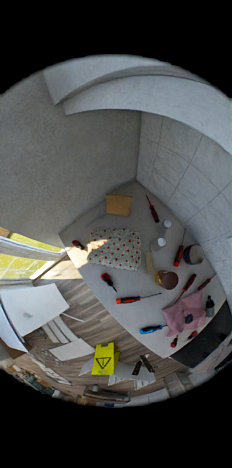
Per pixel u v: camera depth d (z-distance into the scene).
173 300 0.361
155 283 0.402
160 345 0.267
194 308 0.317
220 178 0.164
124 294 0.402
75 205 0.462
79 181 0.365
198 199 0.302
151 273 0.421
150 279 0.412
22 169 0.174
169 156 0.287
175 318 0.300
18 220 0.282
